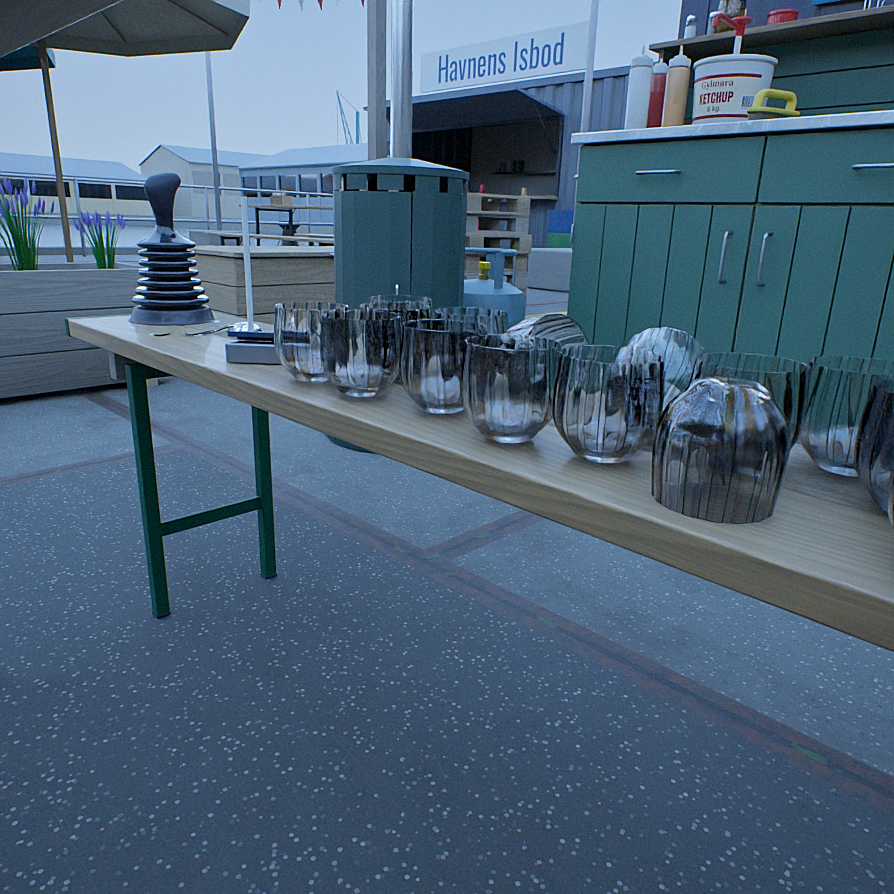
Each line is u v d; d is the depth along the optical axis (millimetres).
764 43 2230
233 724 927
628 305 2187
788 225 1812
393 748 894
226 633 1128
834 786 856
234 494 1694
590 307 2278
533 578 1338
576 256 2277
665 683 1040
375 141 3558
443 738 914
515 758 884
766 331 1904
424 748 896
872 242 1689
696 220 1978
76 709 945
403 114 1922
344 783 836
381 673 1041
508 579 1331
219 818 781
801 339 1845
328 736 911
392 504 1665
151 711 946
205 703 965
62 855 730
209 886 702
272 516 1275
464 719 951
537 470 515
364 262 1905
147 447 1079
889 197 1647
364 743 901
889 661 1113
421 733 922
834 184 1721
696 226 1982
